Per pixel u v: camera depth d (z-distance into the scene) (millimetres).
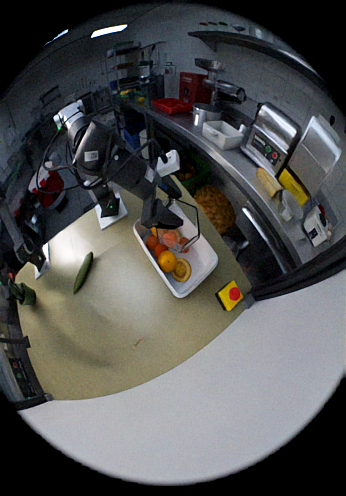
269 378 98
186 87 665
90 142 146
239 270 488
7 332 237
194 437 67
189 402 158
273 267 520
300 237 369
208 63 375
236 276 479
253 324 288
